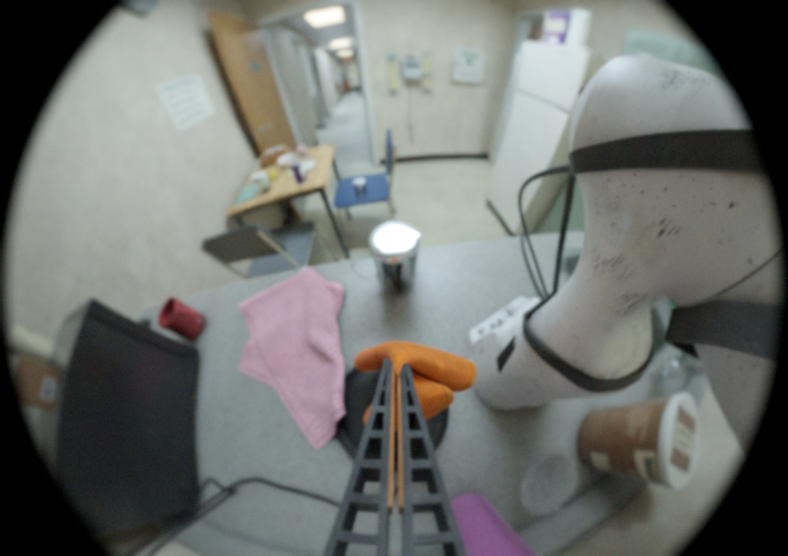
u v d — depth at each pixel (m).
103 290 0.244
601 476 0.146
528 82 0.753
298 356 0.316
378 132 2.056
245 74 0.754
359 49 1.168
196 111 0.570
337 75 6.966
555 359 0.121
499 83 1.514
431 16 0.888
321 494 0.201
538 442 0.217
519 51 1.045
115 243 0.293
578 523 0.089
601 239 0.073
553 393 0.136
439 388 0.107
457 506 0.168
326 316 0.331
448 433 0.248
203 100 0.590
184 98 0.451
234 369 0.312
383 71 1.420
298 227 1.181
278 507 0.180
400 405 0.065
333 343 0.311
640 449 0.081
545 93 0.686
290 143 1.694
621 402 0.209
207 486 0.175
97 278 0.221
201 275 0.769
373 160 2.421
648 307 0.074
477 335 0.316
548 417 0.235
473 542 0.093
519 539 0.078
